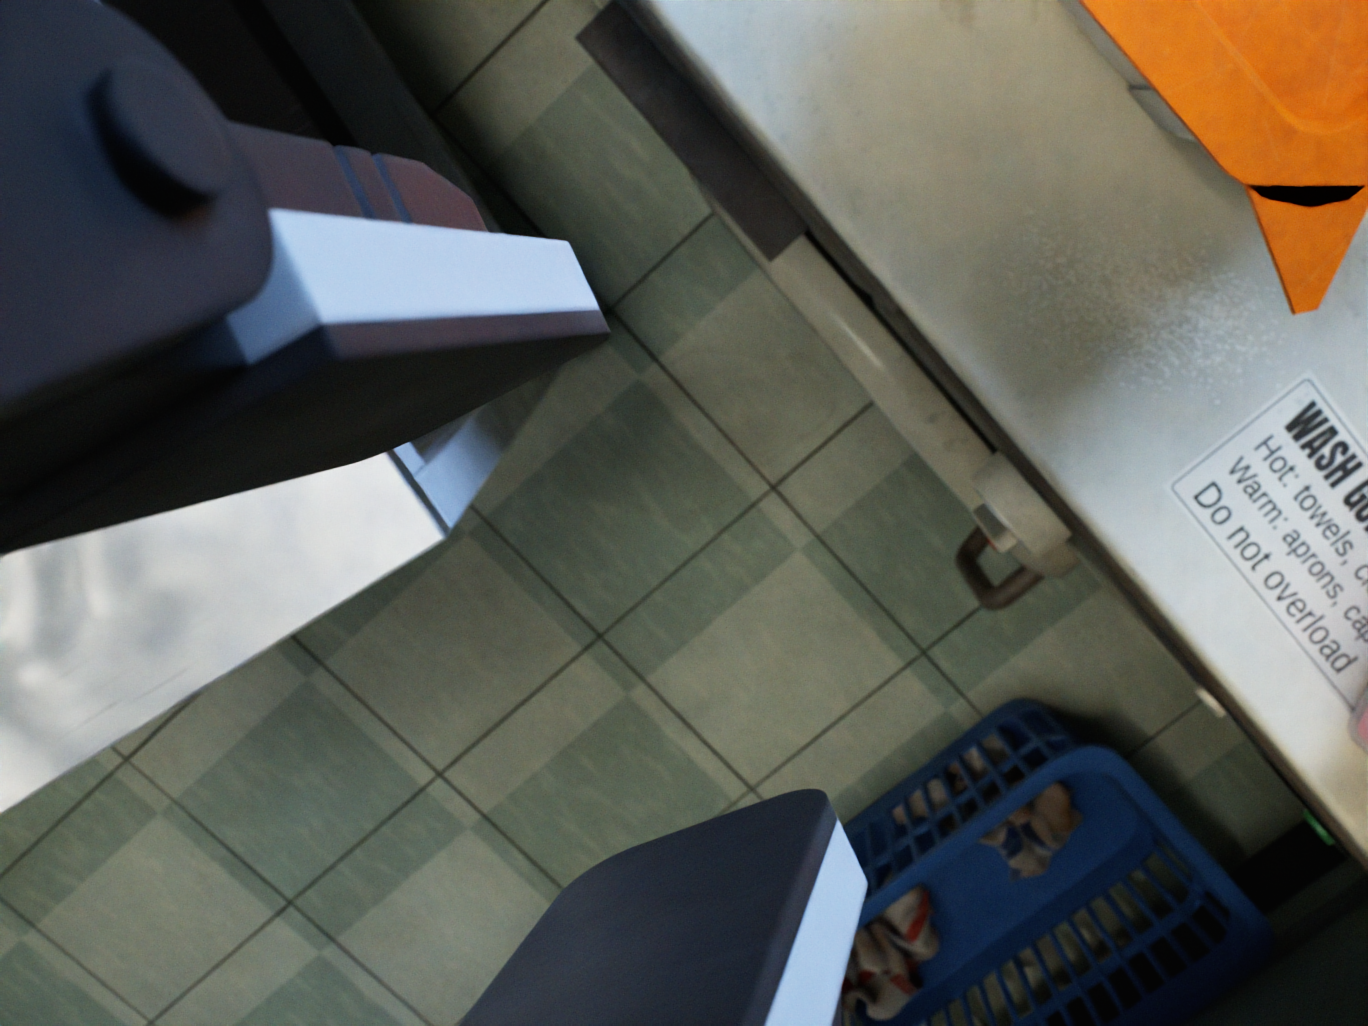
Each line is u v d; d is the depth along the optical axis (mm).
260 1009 1756
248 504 628
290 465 72
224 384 50
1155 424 504
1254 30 371
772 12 460
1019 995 1740
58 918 1715
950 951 1713
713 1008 60
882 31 462
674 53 490
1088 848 1664
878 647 1589
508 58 1385
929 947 1653
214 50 1085
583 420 1505
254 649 651
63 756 670
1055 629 1580
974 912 1694
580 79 1391
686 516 1539
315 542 633
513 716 1621
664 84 565
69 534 60
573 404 1499
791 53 464
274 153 58
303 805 1661
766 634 1584
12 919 1716
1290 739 545
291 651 1596
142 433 52
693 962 66
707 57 465
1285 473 510
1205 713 1612
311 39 1176
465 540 1551
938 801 1558
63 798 1661
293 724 1626
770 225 583
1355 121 372
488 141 1411
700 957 66
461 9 1371
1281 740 546
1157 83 370
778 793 1651
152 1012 1759
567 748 1634
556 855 1680
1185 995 1431
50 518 54
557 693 1611
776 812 84
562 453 1517
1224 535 518
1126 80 462
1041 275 487
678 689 1608
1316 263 385
